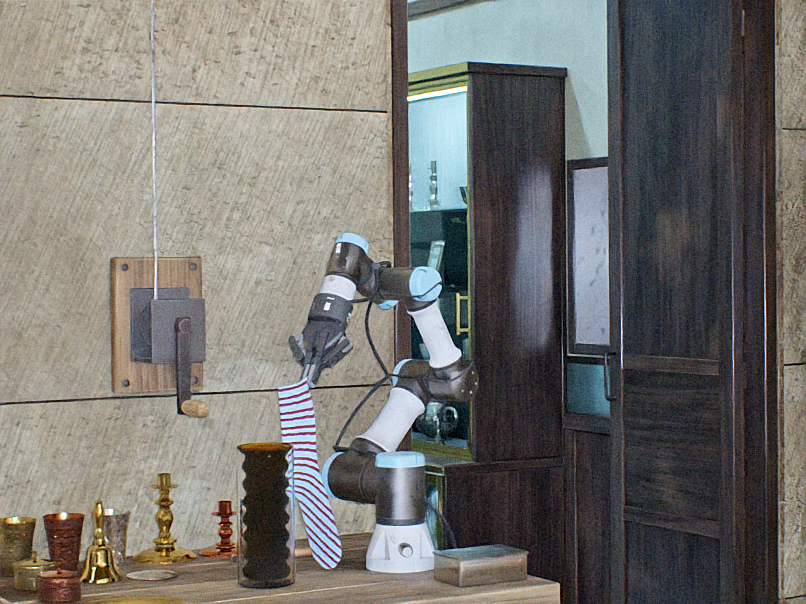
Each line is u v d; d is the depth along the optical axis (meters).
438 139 5.539
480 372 4.825
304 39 3.457
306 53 3.460
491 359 4.843
